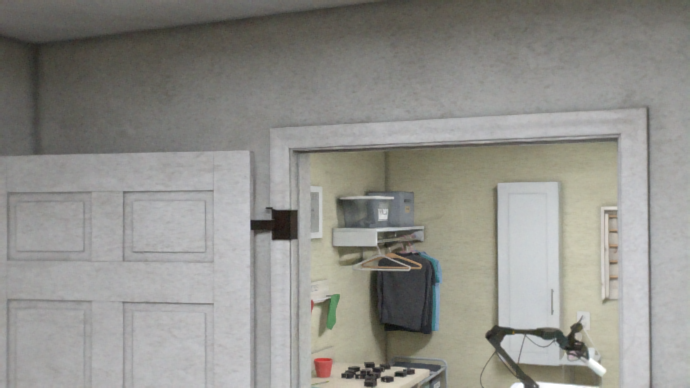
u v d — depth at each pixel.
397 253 5.341
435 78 2.156
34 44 2.764
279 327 2.336
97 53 2.652
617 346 5.100
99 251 2.393
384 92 2.218
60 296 2.420
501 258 5.284
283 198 2.338
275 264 2.340
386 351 5.761
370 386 4.195
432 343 5.620
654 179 1.921
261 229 2.345
